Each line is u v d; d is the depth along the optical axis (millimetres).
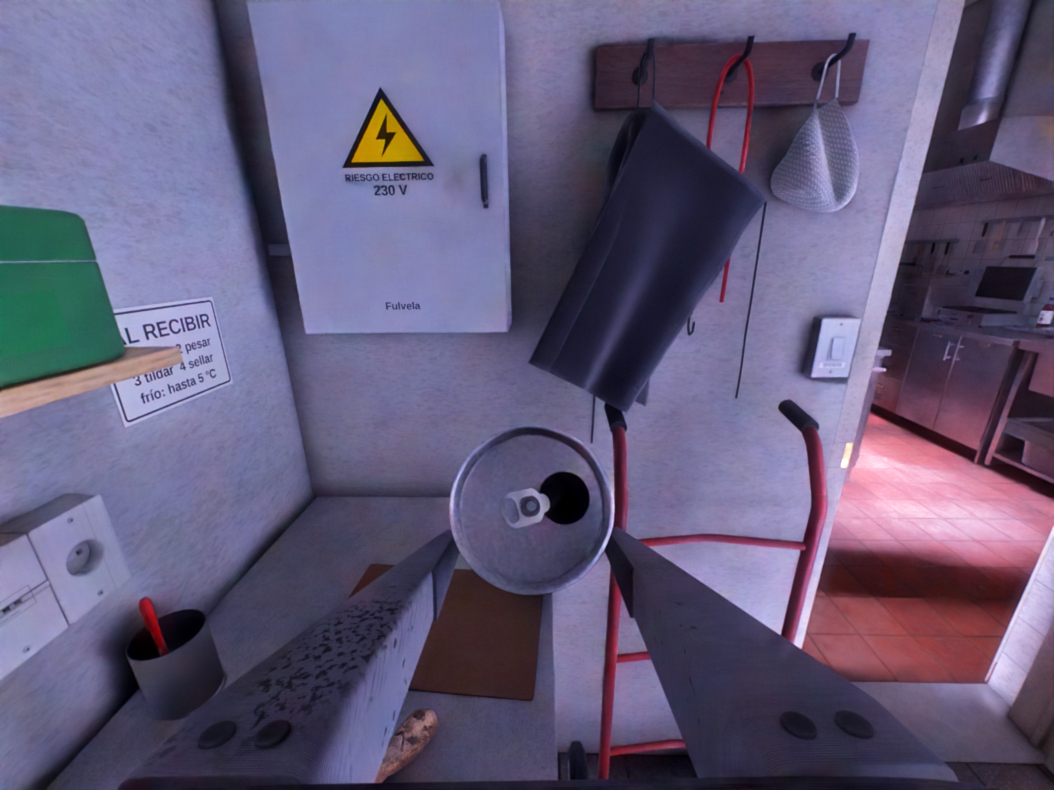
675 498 1017
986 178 3420
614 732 1277
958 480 2822
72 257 311
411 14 644
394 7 642
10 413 271
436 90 675
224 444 751
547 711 534
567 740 1294
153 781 55
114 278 558
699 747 76
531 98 765
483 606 691
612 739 1287
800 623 1126
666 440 970
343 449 1001
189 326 675
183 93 666
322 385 952
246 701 67
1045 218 3123
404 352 922
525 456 151
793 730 59
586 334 741
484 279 765
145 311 600
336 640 85
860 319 843
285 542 856
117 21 563
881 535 2288
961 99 3753
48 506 474
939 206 3954
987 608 1816
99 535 498
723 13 718
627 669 1195
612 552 150
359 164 711
